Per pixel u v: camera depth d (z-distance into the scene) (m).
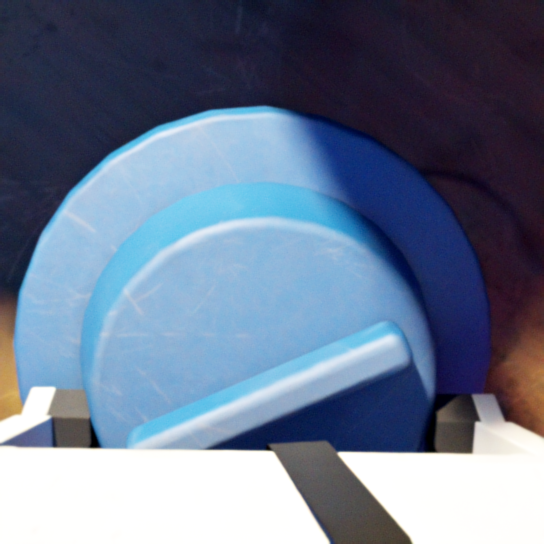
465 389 0.315
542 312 0.412
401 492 0.238
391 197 0.301
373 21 0.388
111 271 0.292
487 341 0.313
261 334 0.282
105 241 0.298
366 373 0.273
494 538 0.225
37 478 0.241
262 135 0.296
